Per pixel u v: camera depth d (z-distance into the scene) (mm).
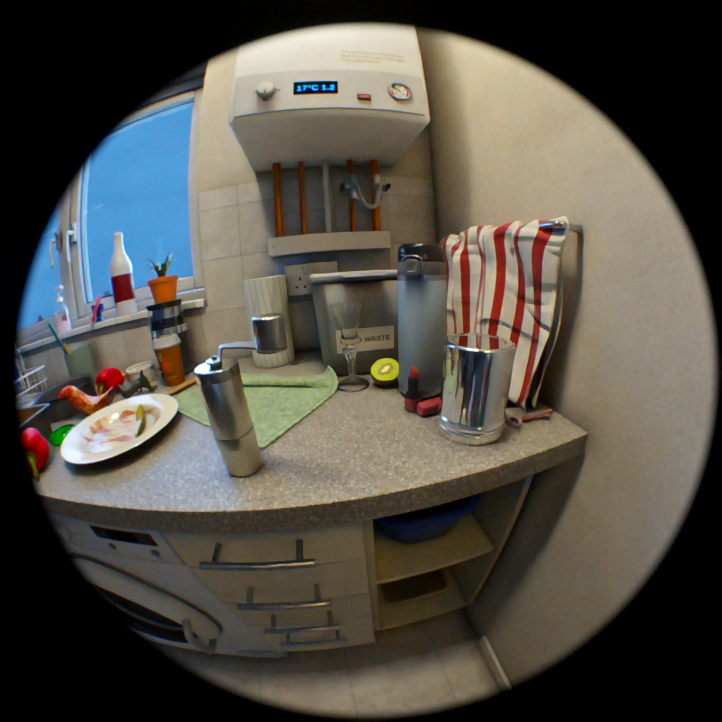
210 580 331
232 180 589
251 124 349
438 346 423
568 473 363
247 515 242
